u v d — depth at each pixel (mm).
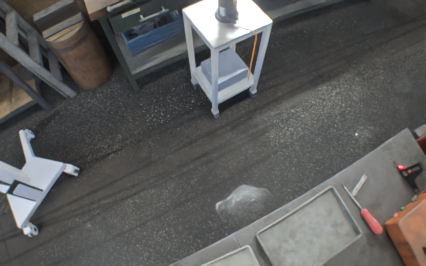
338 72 2055
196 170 1792
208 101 1974
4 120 1773
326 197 877
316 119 1909
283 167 1788
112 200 1726
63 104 1996
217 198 1724
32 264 1563
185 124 1912
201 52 2136
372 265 788
